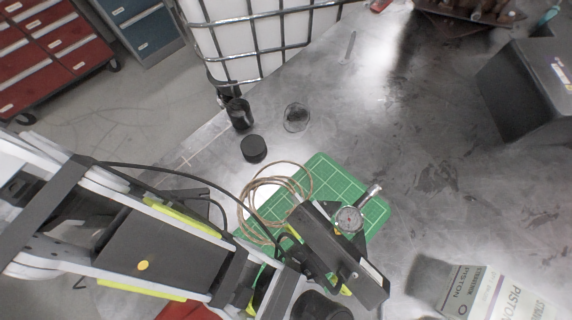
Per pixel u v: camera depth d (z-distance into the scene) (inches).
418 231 19.88
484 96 25.10
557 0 31.17
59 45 64.00
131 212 7.33
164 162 24.37
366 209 20.82
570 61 20.49
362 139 24.04
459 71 27.05
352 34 25.66
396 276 18.55
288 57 55.08
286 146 24.26
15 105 65.70
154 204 7.74
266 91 27.62
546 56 20.89
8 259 5.44
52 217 7.87
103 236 7.92
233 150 24.46
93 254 7.32
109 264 7.00
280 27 46.97
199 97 73.88
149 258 7.77
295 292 10.35
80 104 75.86
